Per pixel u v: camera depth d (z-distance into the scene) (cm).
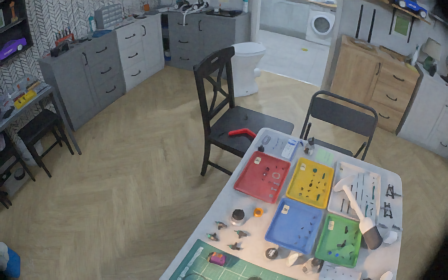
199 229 68.1
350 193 71.1
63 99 187.7
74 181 167.0
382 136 208.7
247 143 139.4
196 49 281.6
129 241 132.4
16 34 141.7
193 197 161.9
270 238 64.7
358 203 71.4
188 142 205.2
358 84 207.7
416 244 108.7
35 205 142.7
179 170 180.9
